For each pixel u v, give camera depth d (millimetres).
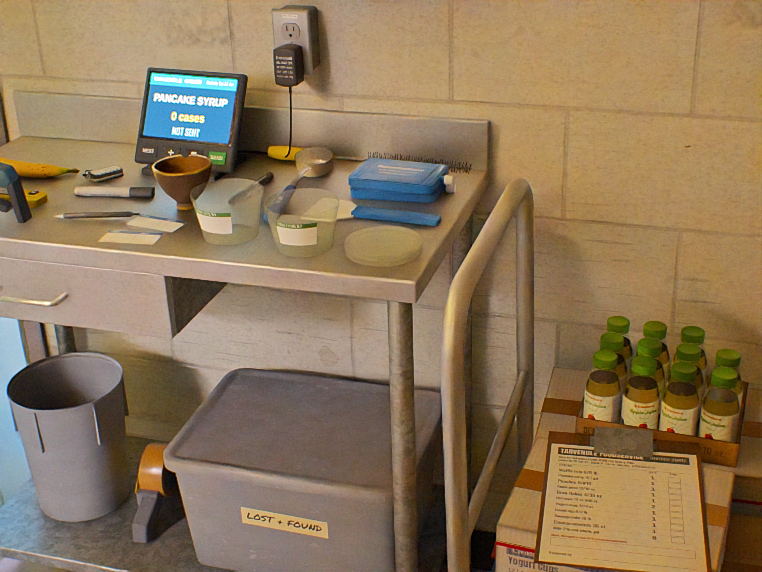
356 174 1865
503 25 1860
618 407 1794
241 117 1952
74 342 2390
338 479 1879
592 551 1493
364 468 1905
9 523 2194
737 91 1792
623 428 1728
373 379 2245
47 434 2087
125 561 2080
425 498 2106
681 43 1786
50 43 2136
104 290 1751
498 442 1803
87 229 1774
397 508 1789
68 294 1776
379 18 1919
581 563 1472
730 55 1771
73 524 2185
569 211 1965
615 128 1877
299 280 1620
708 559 1472
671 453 1691
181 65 2072
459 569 1585
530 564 1565
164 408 2444
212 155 1955
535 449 1719
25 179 1993
